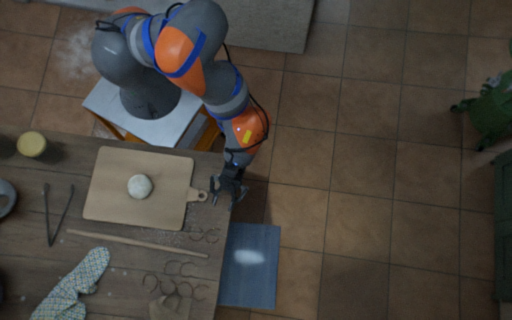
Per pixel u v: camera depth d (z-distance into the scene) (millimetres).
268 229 1936
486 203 2378
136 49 1249
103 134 2496
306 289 2276
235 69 1250
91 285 1527
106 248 1585
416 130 2481
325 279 2288
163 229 1597
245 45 2550
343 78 2565
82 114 2527
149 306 1525
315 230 2349
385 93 2538
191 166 1642
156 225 1589
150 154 1656
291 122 2502
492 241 2329
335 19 2659
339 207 2379
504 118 2175
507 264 2129
